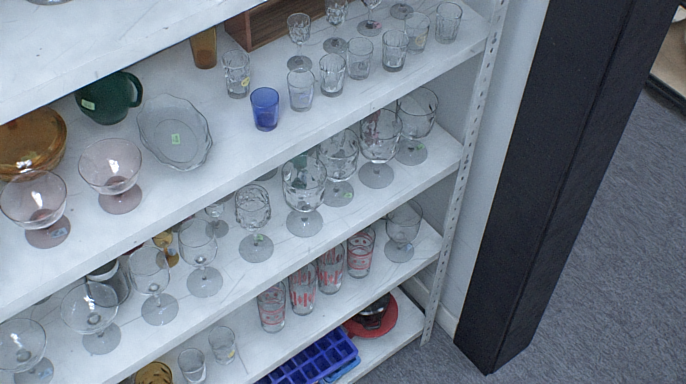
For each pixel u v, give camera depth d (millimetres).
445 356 2464
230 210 1713
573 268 2661
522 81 1682
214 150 1354
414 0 1593
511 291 2073
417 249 2086
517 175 1816
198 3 1049
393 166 1792
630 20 1390
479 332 2319
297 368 2232
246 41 1475
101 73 1005
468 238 2159
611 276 2645
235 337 1927
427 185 1788
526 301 2139
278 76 1461
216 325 1946
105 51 992
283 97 1430
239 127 1386
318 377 2217
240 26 1464
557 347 2489
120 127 1382
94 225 1259
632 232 2752
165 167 1331
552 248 1975
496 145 1860
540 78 1602
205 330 1937
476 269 2161
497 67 1724
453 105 1921
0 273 1205
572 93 1550
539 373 2436
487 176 1949
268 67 1474
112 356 1507
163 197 1294
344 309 1977
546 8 1527
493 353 2313
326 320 1958
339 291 2007
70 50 992
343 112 1411
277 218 1702
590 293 2605
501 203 1919
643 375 2437
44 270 1209
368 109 1438
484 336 2306
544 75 1589
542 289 2161
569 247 2062
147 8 1041
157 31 1017
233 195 1736
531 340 2489
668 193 2855
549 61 1559
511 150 1789
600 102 1549
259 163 1339
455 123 1950
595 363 2458
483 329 2291
